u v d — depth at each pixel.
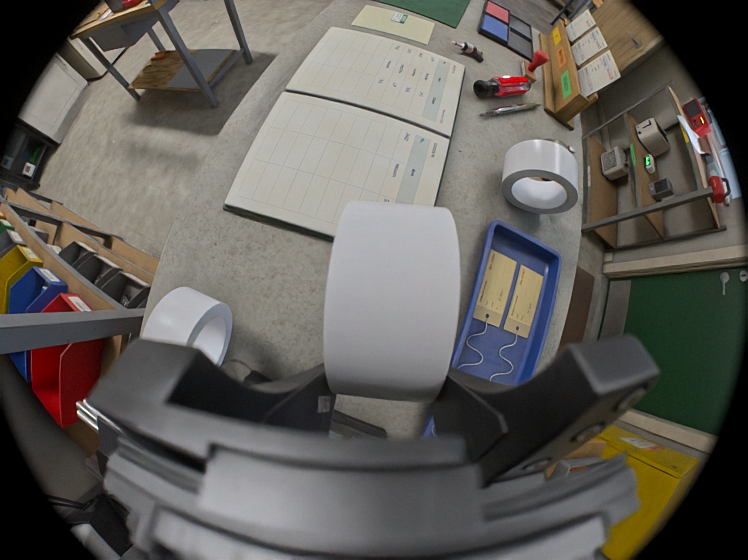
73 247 0.594
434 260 0.091
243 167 0.280
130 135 1.145
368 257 0.093
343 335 0.092
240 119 0.294
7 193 0.579
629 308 1.164
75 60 0.710
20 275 0.223
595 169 1.353
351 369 0.097
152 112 1.169
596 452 0.550
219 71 1.072
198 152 1.198
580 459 0.523
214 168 0.288
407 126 0.303
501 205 0.324
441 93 0.313
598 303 1.411
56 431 0.251
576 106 0.297
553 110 0.342
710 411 0.348
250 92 0.297
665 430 0.557
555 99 0.342
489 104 0.335
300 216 0.284
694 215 0.650
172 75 1.020
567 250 0.334
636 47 0.515
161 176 1.167
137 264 1.021
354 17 0.324
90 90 1.052
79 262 0.562
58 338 0.175
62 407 0.200
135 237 1.134
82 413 0.216
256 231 0.290
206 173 0.286
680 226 0.767
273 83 0.301
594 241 1.440
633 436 0.678
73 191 1.067
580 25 0.254
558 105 0.332
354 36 0.307
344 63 0.301
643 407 0.804
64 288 0.297
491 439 0.053
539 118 0.347
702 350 0.525
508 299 0.314
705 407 0.390
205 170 0.286
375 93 0.302
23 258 0.265
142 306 0.591
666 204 0.690
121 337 0.322
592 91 0.256
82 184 1.081
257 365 0.282
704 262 0.573
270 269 0.289
